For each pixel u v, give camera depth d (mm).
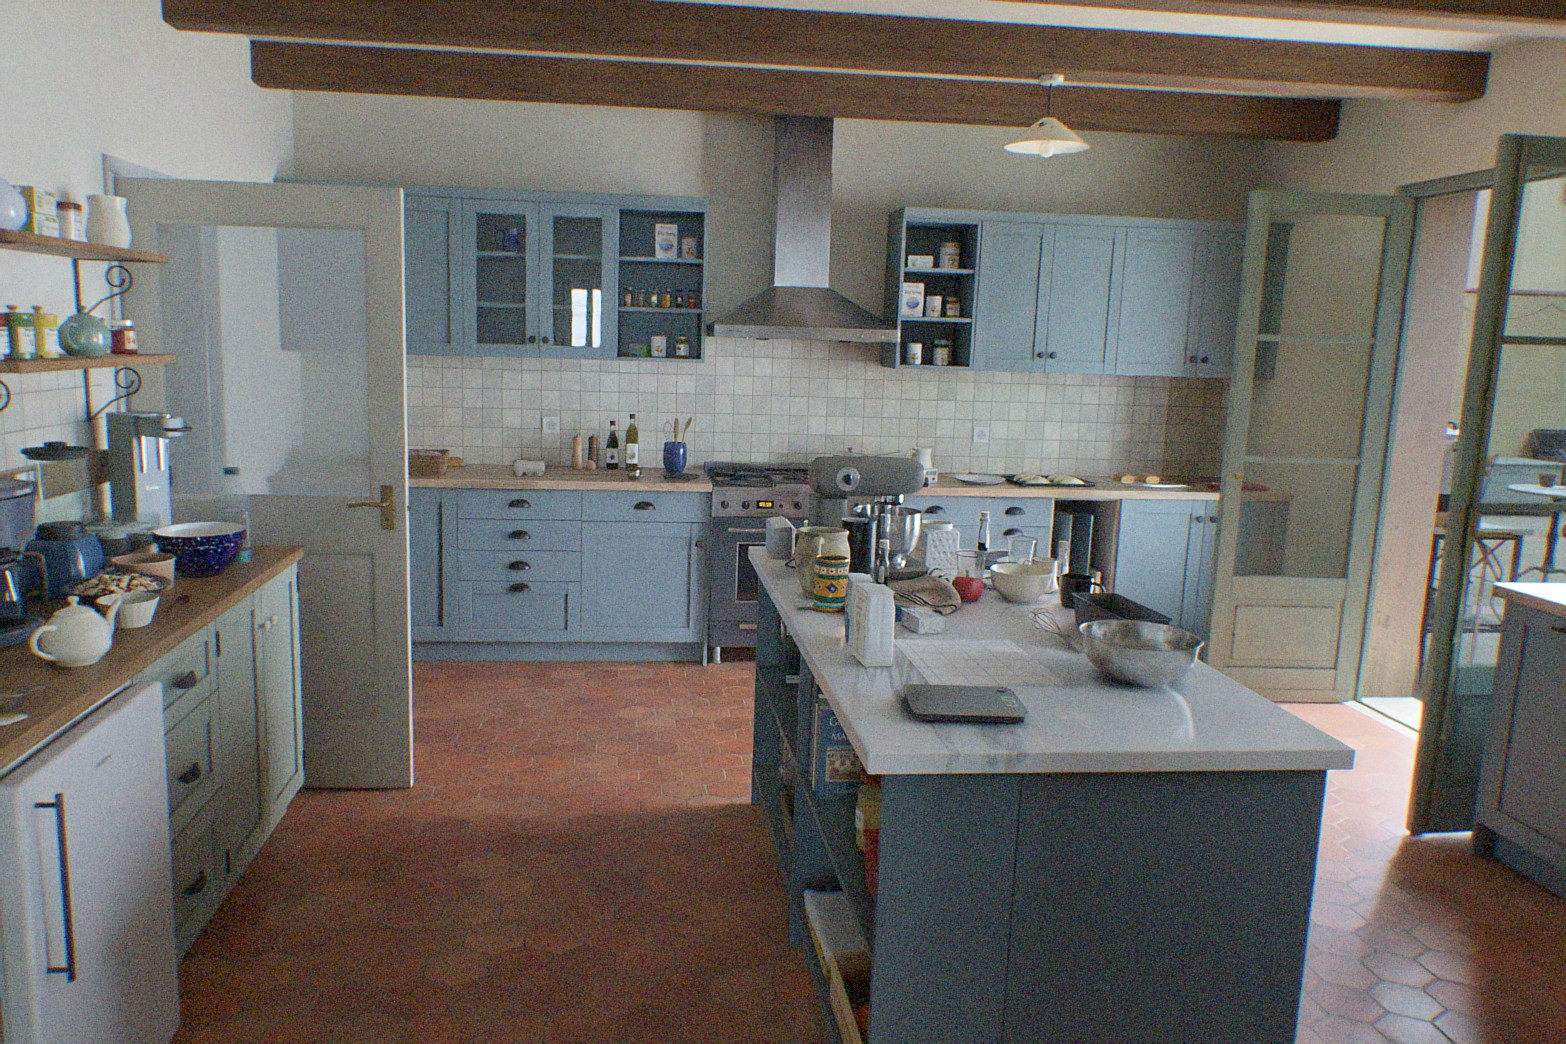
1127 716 2176
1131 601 2811
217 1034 2572
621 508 5369
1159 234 5670
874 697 2243
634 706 4908
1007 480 5825
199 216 3596
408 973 2837
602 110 5617
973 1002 2064
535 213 5348
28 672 2265
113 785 2174
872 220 5842
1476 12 3438
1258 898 2088
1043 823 2019
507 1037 2594
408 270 5339
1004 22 4217
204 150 4336
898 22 4177
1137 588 5712
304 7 3964
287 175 5406
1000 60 4237
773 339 5889
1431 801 3791
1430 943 3137
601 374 5828
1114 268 5675
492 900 3211
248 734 3197
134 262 3605
